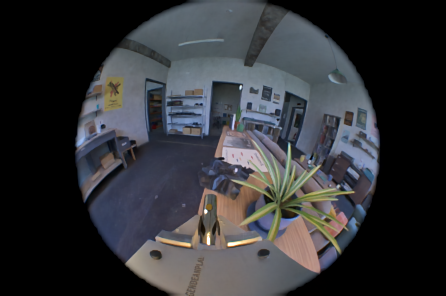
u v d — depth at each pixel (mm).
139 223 521
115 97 830
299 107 3455
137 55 765
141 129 2060
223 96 6514
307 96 2704
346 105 976
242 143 918
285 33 615
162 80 2343
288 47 1049
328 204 225
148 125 3433
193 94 2738
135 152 1692
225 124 7130
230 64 2441
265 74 2545
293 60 1500
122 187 795
